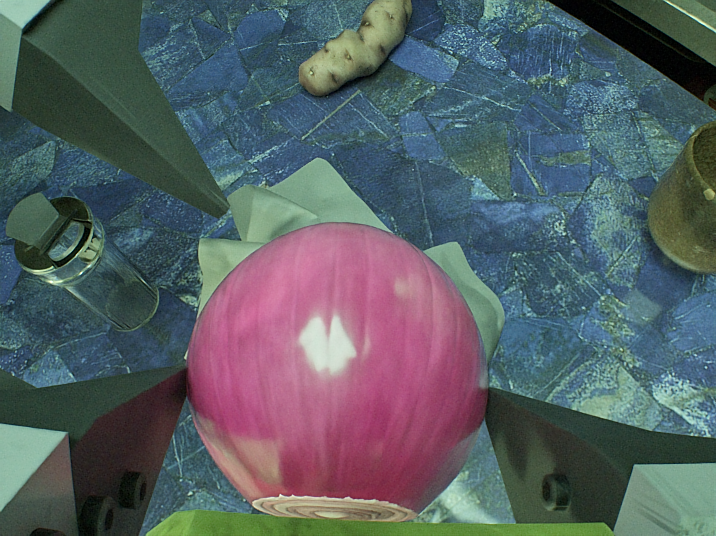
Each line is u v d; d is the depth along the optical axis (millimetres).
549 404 108
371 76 462
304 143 433
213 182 134
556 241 367
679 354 319
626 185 382
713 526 55
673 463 70
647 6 449
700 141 309
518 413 105
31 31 101
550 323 340
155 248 401
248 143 441
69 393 80
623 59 443
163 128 123
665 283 343
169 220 412
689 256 312
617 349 326
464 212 386
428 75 455
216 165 433
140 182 435
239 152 437
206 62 497
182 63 501
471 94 440
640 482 63
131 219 417
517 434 104
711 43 417
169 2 555
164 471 322
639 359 321
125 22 116
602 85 430
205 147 444
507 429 110
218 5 540
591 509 73
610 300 342
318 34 497
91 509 64
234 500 309
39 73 109
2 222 434
